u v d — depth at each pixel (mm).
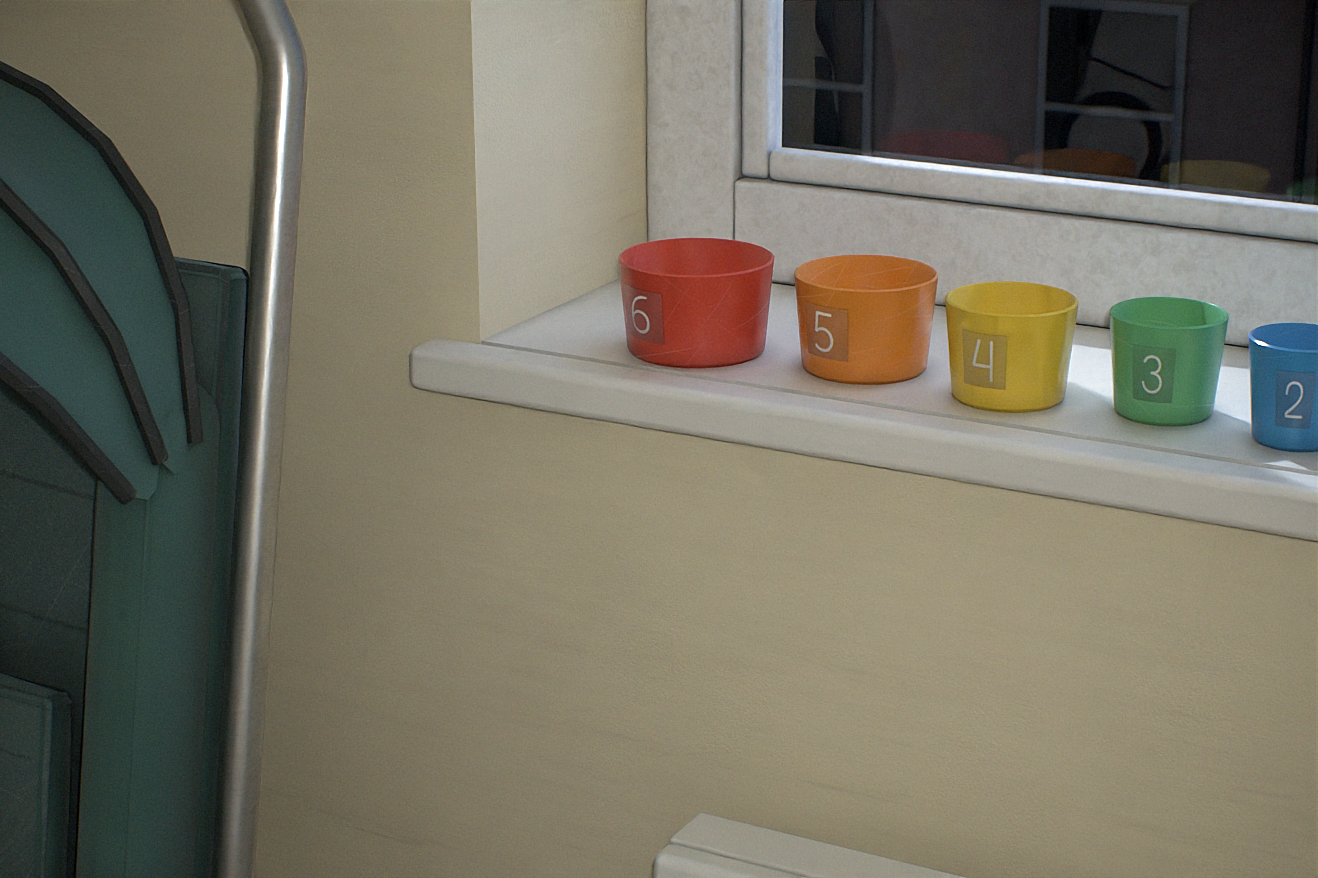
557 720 1402
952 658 1267
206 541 1256
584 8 1398
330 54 1350
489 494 1381
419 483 1403
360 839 1500
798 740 1327
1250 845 1215
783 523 1294
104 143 1230
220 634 1276
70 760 1281
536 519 1370
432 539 1409
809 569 1294
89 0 1422
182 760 1263
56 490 1306
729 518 1309
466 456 1381
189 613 1251
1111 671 1225
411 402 1389
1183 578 1193
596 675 1380
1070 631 1230
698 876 1276
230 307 1250
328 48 1350
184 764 1265
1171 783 1227
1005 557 1236
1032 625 1240
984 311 1270
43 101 1242
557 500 1360
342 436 1420
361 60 1342
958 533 1245
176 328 1225
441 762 1452
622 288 1318
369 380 1400
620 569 1352
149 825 1252
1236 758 1206
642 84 1468
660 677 1359
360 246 1377
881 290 1255
